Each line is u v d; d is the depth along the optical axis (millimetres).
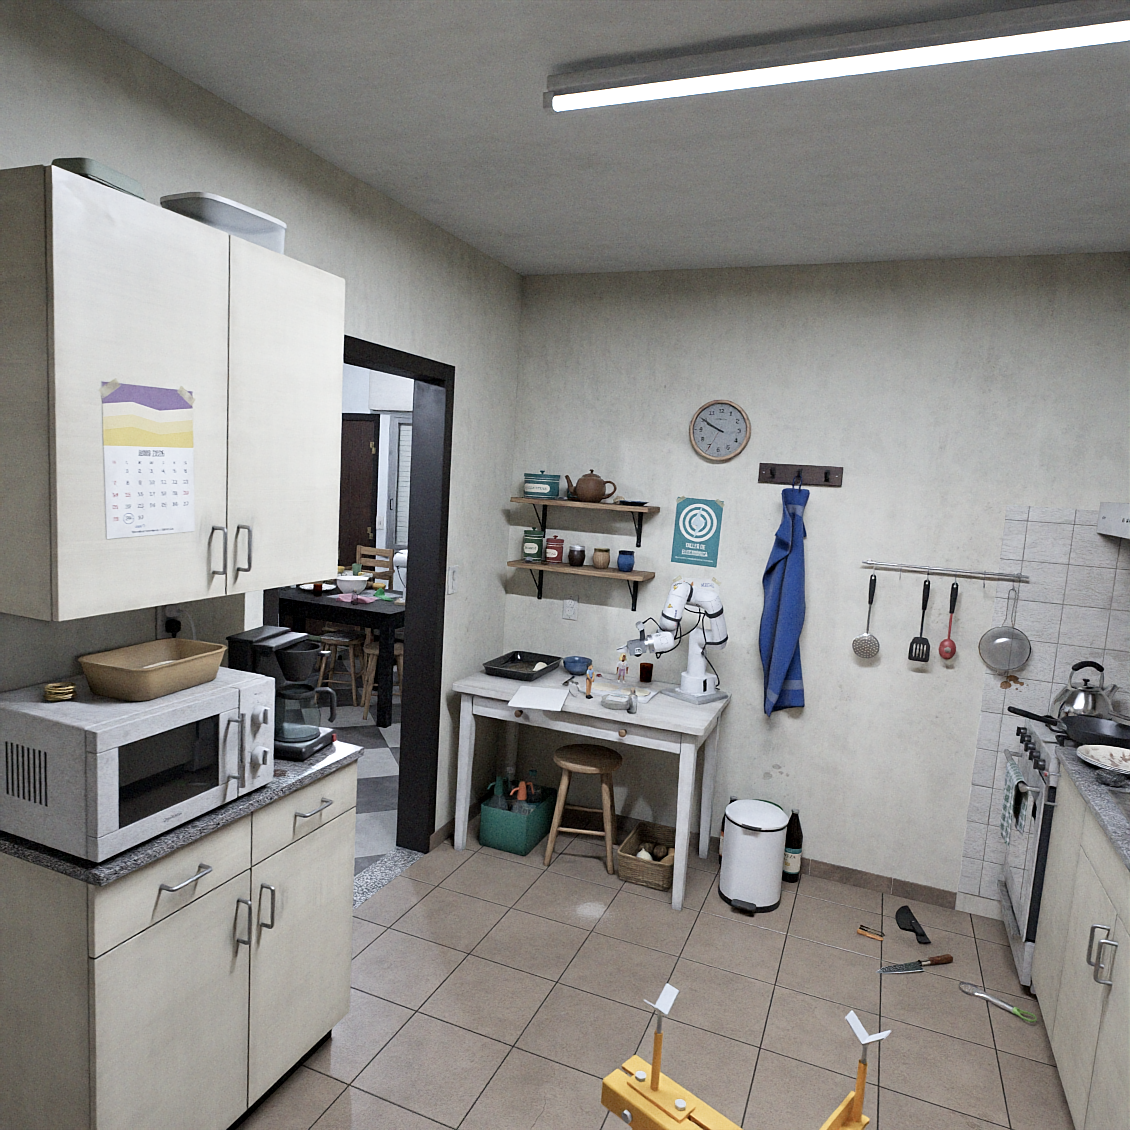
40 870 1533
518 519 3883
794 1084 2263
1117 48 1595
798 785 3475
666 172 2385
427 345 3075
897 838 3336
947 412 3126
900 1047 2440
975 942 3042
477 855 3484
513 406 3812
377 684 5462
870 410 3232
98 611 1526
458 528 3442
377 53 1791
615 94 1753
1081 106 1837
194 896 1710
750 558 3469
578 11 1581
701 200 2606
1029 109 1866
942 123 1963
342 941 2234
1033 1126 2163
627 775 3780
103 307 1472
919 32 1505
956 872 3260
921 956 2927
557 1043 2368
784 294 3320
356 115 2121
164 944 1647
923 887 3308
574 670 3646
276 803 1921
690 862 3538
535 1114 2102
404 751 3462
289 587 5699
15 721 1535
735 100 1910
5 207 1409
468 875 3309
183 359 1647
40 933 1550
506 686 3418
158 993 1646
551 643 3873
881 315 3186
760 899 3149
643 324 3561
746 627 3502
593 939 2908
